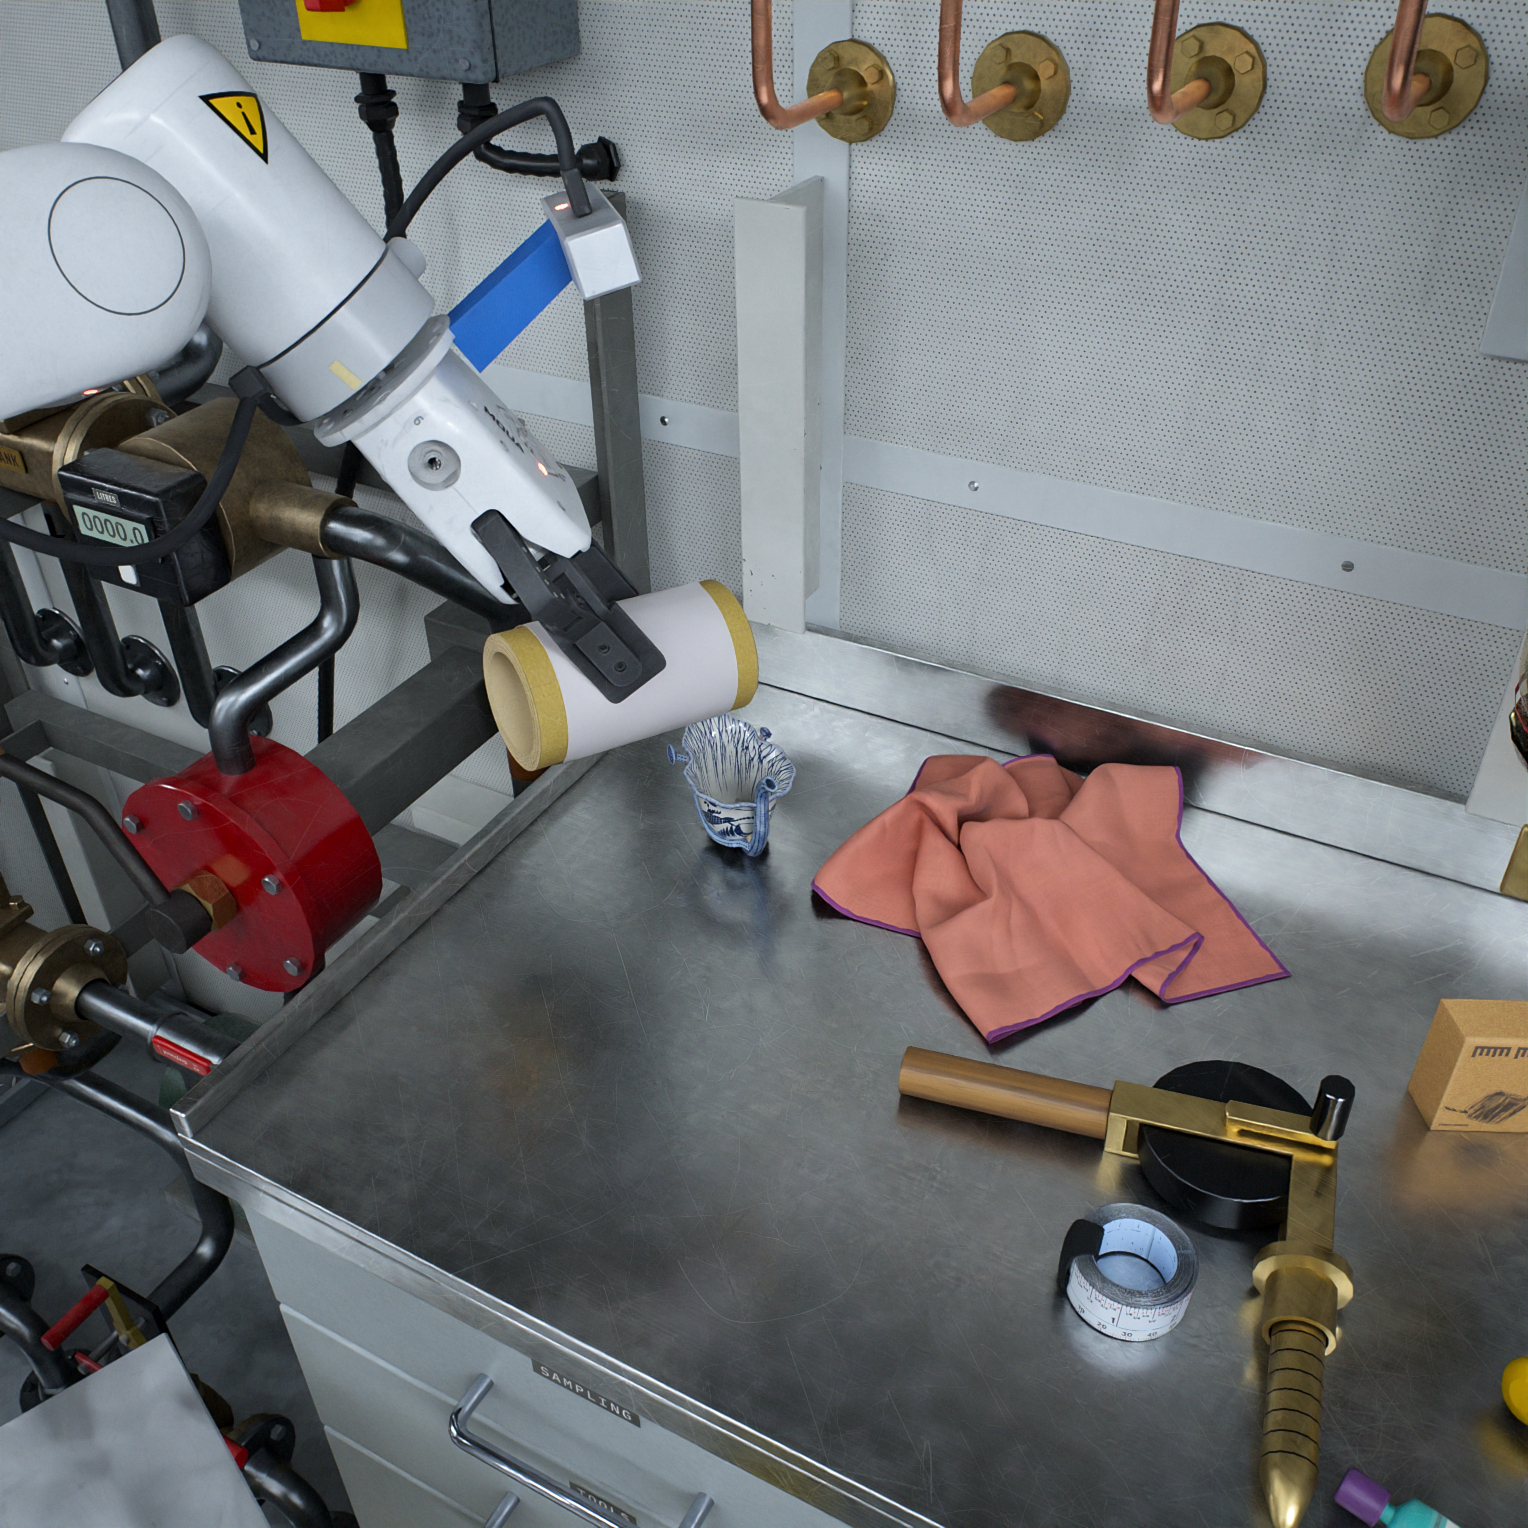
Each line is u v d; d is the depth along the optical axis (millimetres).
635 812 1025
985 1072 790
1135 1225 715
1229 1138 744
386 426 577
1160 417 917
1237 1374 675
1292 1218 704
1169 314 880
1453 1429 651
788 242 895
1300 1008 863
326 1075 831
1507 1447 643
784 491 996
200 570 983
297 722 1552
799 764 1068
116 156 466
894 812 944
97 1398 874
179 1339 1627
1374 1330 692
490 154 990
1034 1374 677
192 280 480
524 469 599
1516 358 791
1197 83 770
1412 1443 646
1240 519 924
